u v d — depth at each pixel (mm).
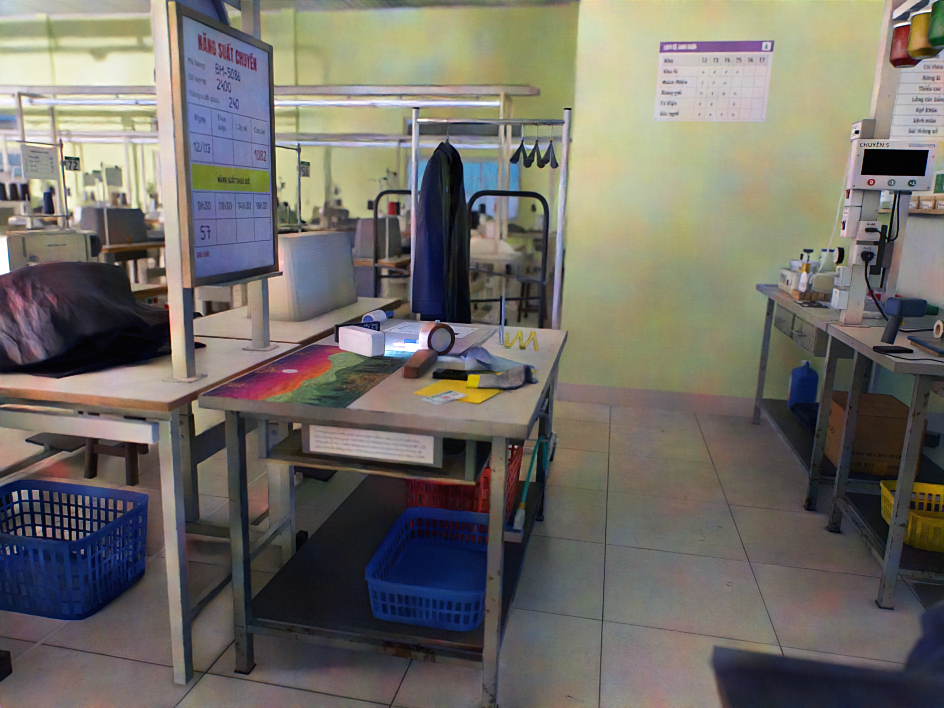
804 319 3208
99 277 2085
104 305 1914
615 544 2591
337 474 3163
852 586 2351
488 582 1632
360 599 1894
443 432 1584
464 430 1536
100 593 2165
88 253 3309
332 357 2073
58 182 7593
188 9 1625
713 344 4201
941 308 3210
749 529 2748
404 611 1780
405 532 2155
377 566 2067
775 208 3981
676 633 2060
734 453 3599
